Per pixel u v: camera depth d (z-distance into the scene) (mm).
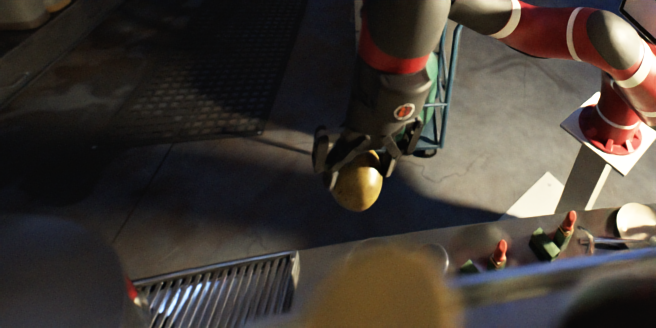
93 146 1812
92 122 1908
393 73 456
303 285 756
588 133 1290
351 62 2448
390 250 104
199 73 2204
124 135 1869
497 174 1970
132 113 1965
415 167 1932
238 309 700
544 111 2367
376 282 98
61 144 1813
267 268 749
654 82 798
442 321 94
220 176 1770
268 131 1976
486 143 2111
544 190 1927
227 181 1756
